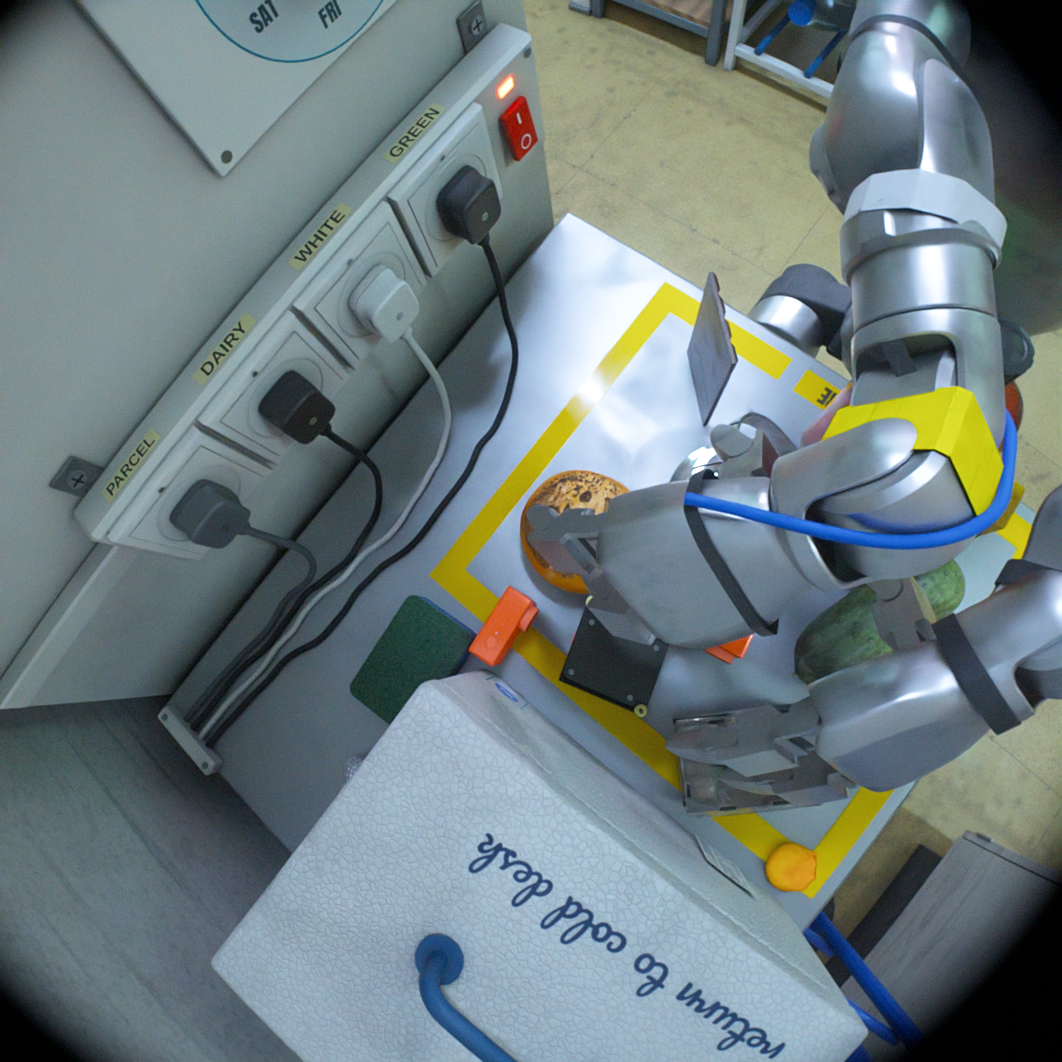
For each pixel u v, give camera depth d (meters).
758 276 1.416
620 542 0.269
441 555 0.519
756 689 0.449
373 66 0.320
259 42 0.253
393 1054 0.278
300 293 0.349
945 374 0.212
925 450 0.197
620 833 0.304
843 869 0.408
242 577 0.549
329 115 0.320
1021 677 0.249
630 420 0.514
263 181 0.315
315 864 0.307
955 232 0.212
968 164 0.213
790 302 0.664
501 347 0.552
